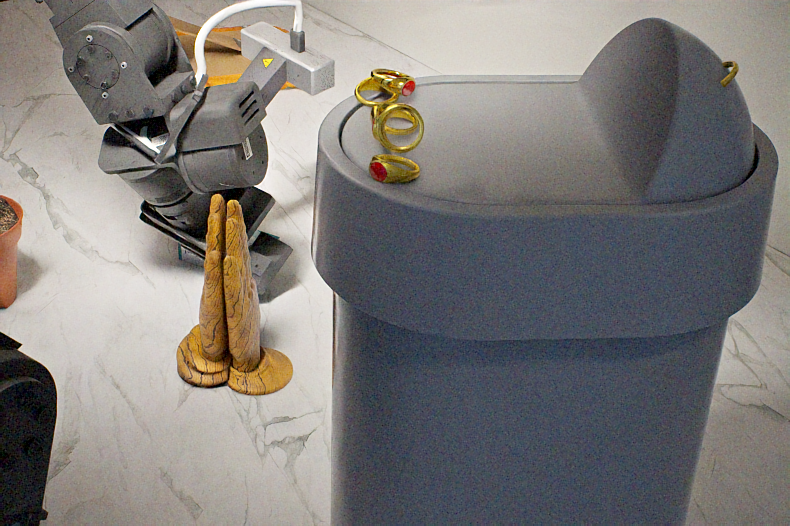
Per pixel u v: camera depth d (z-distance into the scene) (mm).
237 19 1603
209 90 949
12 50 1487
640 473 655
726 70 602
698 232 572
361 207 580
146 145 941
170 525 811
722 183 584
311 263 1097
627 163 598
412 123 631
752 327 1037
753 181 594
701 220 569
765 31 1090
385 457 653
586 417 629
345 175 584
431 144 615
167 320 1012
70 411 907
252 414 913
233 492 840
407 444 641
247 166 943
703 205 572
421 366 613
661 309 587
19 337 984
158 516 817
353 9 1581
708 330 627
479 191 575
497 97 667
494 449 634
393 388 628
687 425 656
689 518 835
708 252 580
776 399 953
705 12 1136
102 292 1044
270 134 1316
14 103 1359
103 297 1038
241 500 834
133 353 972
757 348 1011
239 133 919
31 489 633
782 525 833
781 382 972
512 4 1341
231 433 893
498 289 573
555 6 1290
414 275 577
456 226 559
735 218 580
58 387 931
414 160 599
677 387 633
